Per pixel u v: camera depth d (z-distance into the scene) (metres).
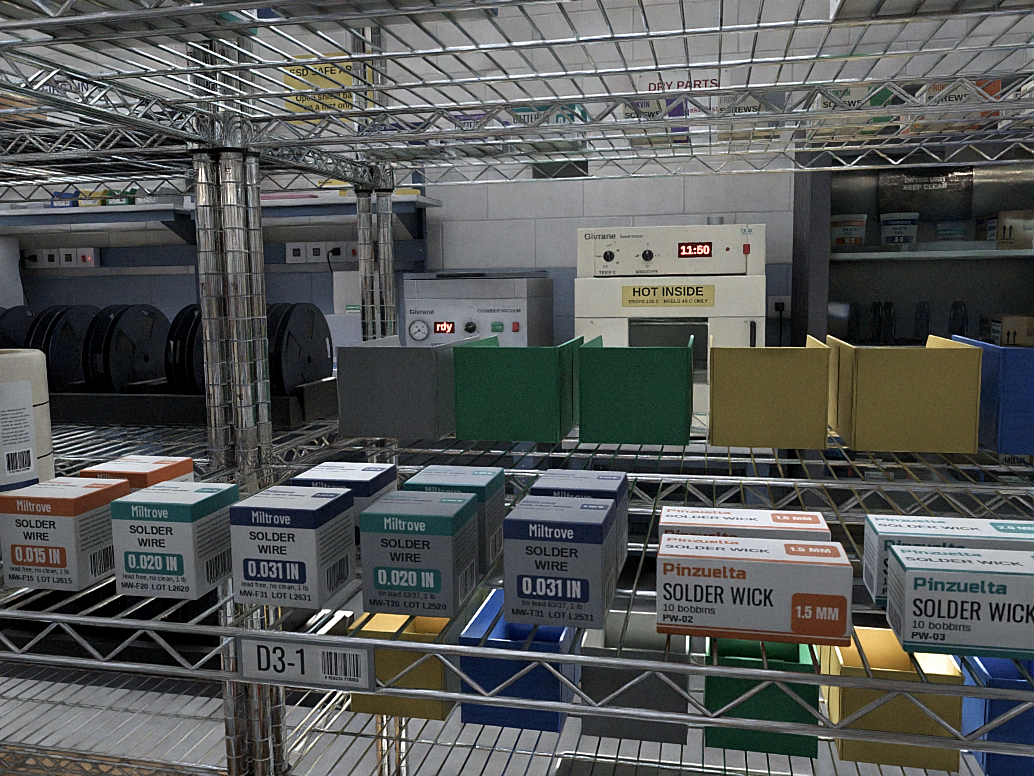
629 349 1.102
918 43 3.244
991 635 0.480
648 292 2.876
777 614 0.505
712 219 3.210
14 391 0.804
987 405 1.065
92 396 1.341
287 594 0.573
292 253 3.731
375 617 1.330
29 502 0.608
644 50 3.457
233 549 0.577
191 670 0.550
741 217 3.453
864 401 1.047
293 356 1.312
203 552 0.596
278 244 3.788
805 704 0.469
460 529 0.560
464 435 1.163
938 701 1.071
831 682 0.463
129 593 0.599
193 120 0.969
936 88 1.075
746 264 2.860
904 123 1.057
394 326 1.459
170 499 0.597
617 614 1.429
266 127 0.979
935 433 1.035
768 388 1.070
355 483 0.645
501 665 1.191
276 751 1.090
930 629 0.487
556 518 0.535
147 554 0.592
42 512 0.607
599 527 0.521
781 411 1.070
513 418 1.145
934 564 0.495
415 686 1.223
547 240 3.631
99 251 3.978
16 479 0.810
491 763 2.129
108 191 3.699
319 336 1.399
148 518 0.589
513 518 0.536
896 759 1.090
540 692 1.182
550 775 2.074
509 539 0.535
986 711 1.065
